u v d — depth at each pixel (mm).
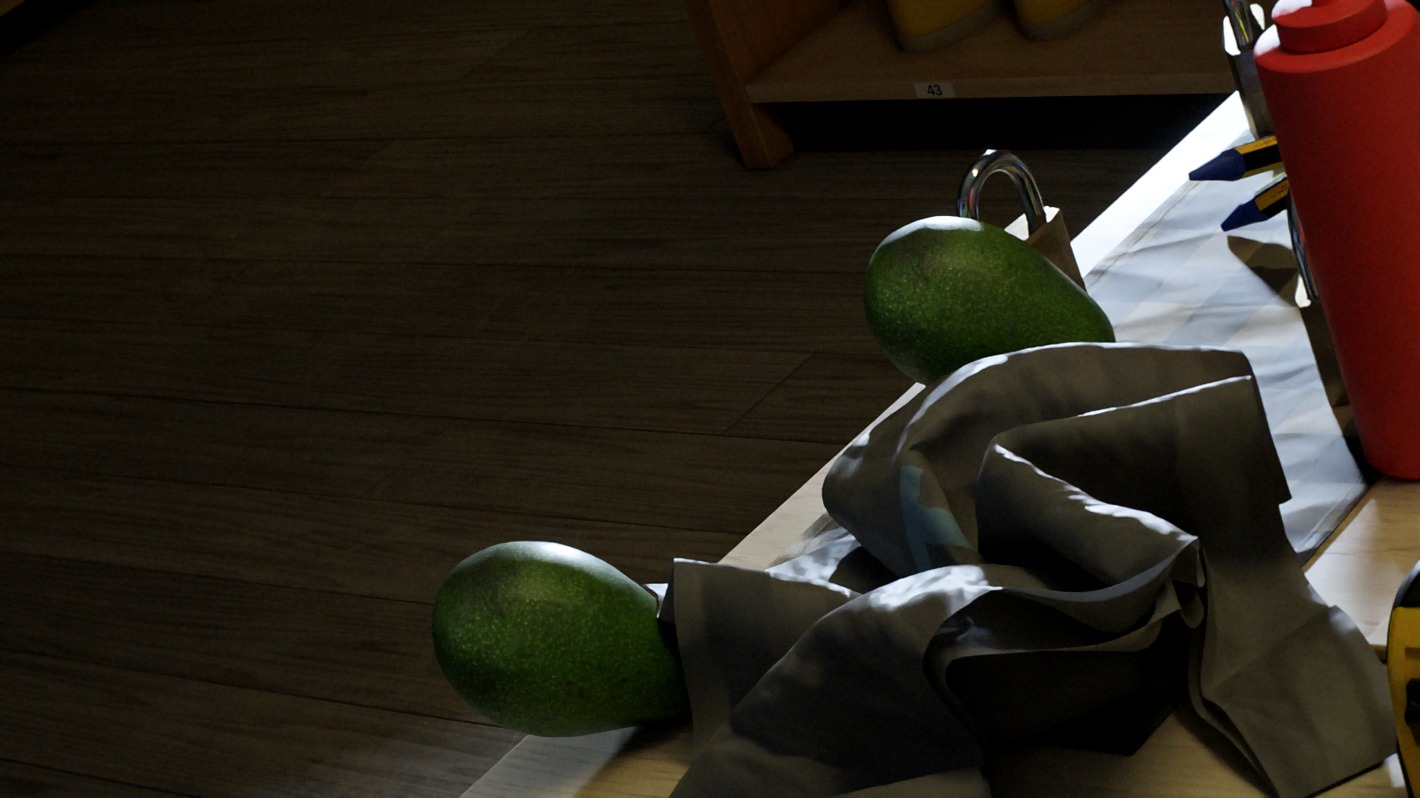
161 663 3228
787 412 3241
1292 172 1176
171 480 3606
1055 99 3532
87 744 3132
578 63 4326
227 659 3188
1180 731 1126
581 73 4289
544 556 1221
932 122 3658
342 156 4325
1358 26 1147
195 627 3272
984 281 1325
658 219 3775
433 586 3175
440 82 4448
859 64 3682
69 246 4385
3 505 3703
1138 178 3435
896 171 3664
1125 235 1475
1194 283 1410
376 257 3970
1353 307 1187
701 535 3081
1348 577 1173
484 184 4059
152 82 4894
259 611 3254
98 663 3277
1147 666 1166
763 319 3446
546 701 1210
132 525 3536
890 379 3227
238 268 4097
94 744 3128
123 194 4495
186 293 4083
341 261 4000
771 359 3356
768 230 3641
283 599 3259
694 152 3916
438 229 3981
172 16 5160
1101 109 3500
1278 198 1417
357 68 4620
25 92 5076
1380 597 1155
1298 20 1153
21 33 5376
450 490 3346
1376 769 1069
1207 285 1404
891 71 3631
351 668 3086
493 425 3445
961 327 1324
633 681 1218
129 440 3741
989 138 3619
